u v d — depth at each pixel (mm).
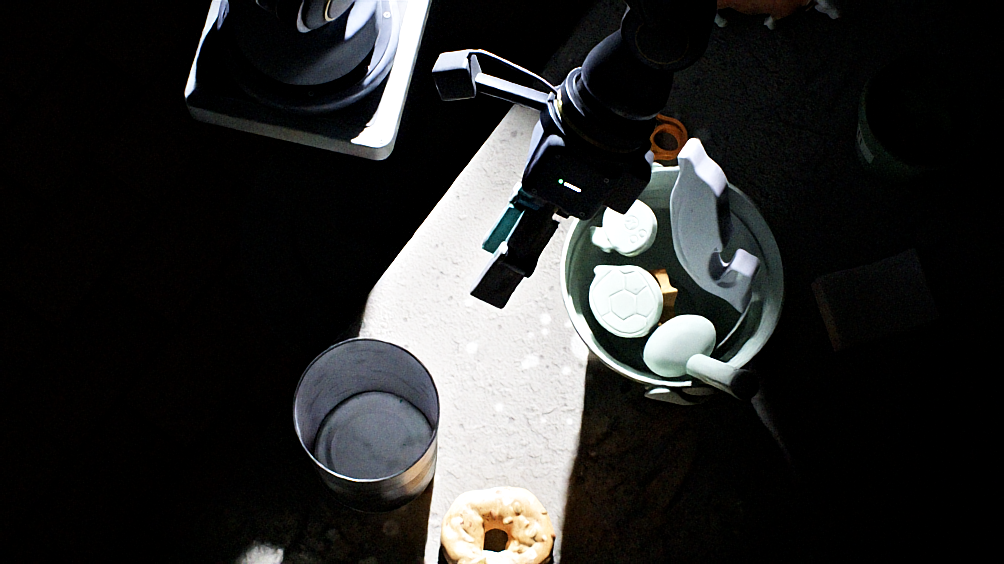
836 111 1449
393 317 1389
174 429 2162
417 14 1249
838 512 1366
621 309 1269
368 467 1356
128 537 2128
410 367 1223
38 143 2244
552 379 1383
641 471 1368
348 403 1367
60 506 2131
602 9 1462
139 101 2265
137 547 2124
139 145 2249
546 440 1371
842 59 1461
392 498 1278
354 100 1220
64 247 2213
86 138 2249
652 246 1376
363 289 2102
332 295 2112
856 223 1426
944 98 1324
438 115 2277
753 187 1429
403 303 1392
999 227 1430
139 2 2298
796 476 1372
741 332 1299
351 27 1151
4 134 2247
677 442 1375
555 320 1394
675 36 986
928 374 1371
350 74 1210
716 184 1240
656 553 1353
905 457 1380
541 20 2316
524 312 1395
